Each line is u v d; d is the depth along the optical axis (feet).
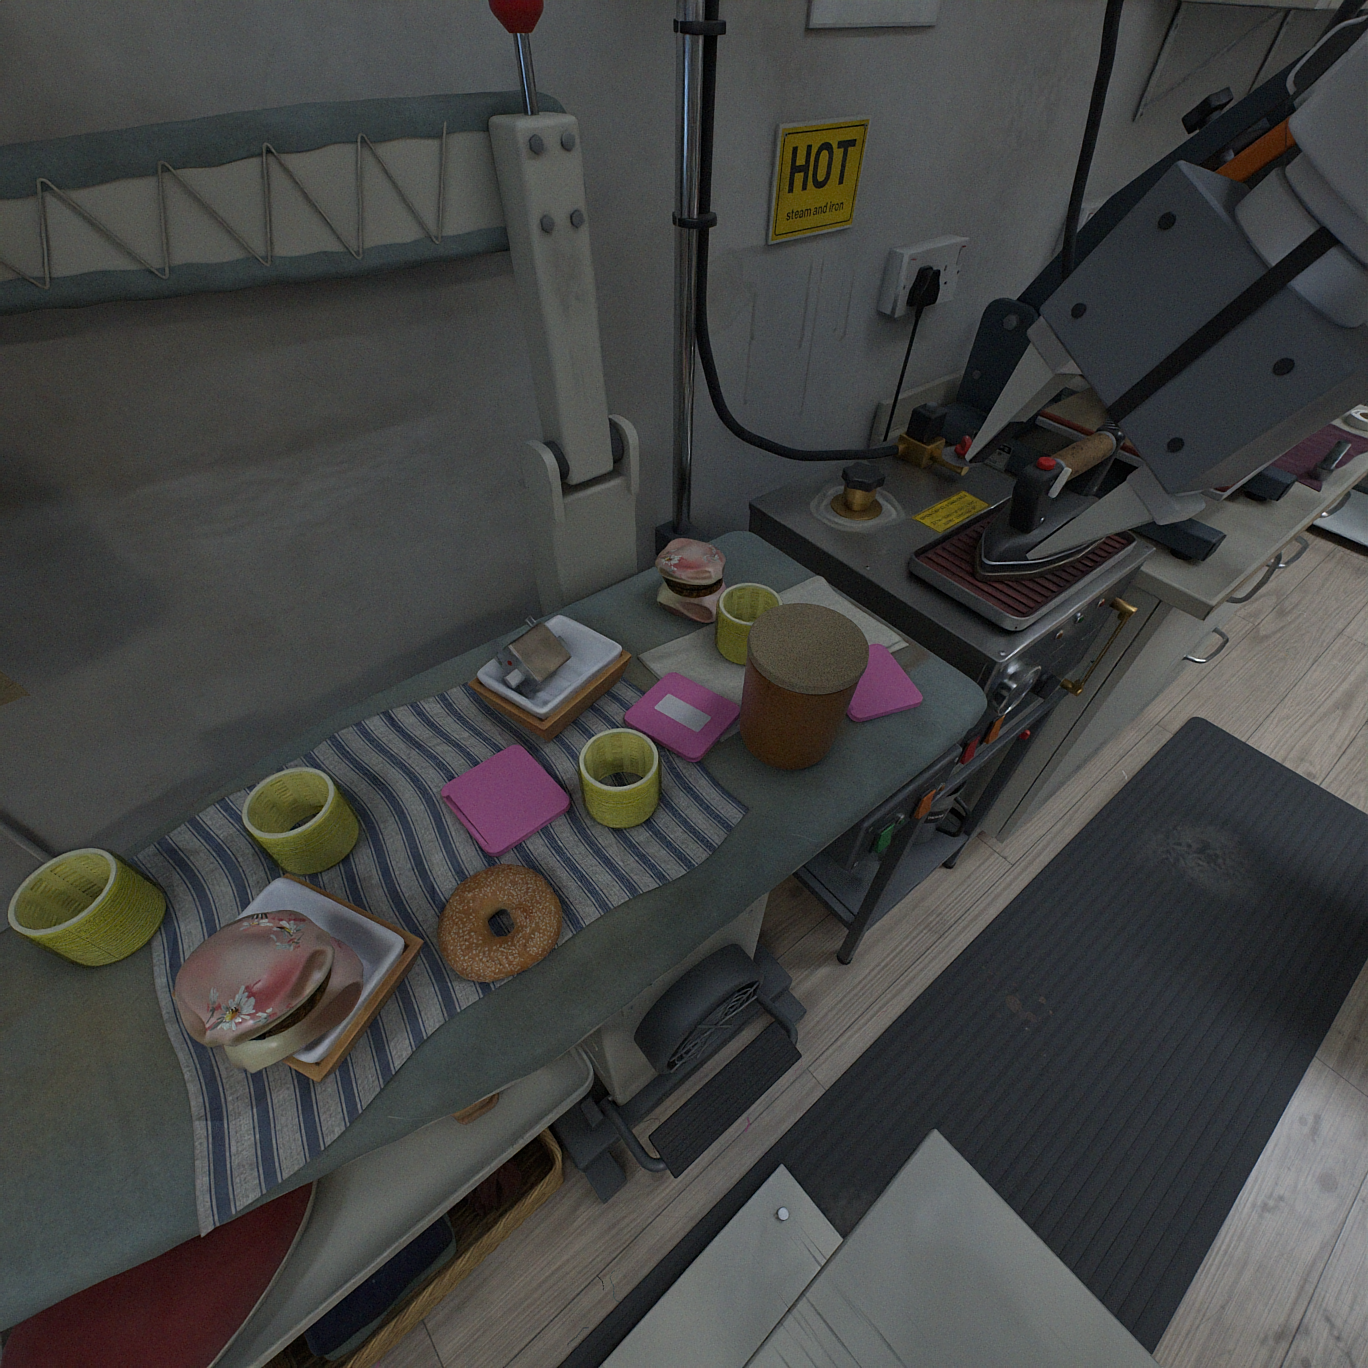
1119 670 3.620
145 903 1.634
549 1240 3.605
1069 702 3.941
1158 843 5.349
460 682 2.269
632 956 1.678
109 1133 1.393
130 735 2.356
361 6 1.657
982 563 2.687
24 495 1.799
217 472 2.051
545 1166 3.806
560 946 1.684
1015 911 4.922
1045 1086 4.164
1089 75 3.459
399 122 1.609
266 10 1.562
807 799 2.004
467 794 1.932
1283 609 7.406
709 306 2.827
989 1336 1.326
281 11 1.578
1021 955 4.708
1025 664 2.671
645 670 2.335
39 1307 1.288
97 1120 1.407
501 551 2.896
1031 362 1.166
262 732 2.680
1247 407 0.888
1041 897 5.006
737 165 2.532
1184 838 5.388
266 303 1.884
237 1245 1.847
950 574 2.751
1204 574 3.254
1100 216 3.167
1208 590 3.170
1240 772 5.852
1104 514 1.129
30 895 1.552
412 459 2.411
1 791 2.197
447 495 2.580
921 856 4.671
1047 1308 1.357
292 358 2.000
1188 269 0.904
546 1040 1.555
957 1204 1.465
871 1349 1.308
